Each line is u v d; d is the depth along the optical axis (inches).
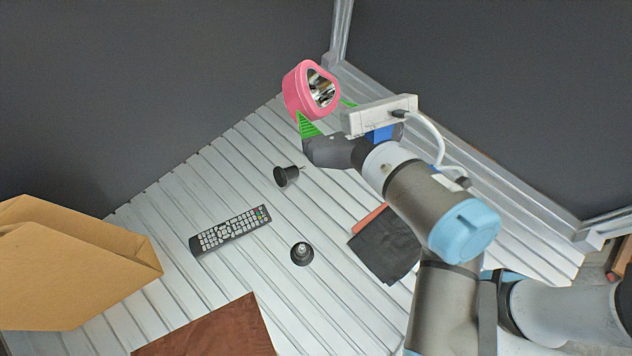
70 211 16.73
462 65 26.37
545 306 14.12
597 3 17.58
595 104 20.97
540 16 19.98
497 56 23.69
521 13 20.65
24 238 13.57
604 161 22.98
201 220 26.74
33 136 17.66
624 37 17.69
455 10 23.74
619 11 17.14
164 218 27.23
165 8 18.40
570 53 20.10
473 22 23.34
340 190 28.54
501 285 17.16
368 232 25.35
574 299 12.91
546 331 14.29
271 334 22.58
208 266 24.85
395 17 28.15
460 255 9.44
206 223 26.62
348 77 35.79
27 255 14.36
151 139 24.61
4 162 17.43
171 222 26.61
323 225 26.82
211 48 22.99
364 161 12.93
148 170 26.77
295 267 25.00
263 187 28.48
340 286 24.37
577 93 21.33
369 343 22.47
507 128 27.17
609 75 19.36
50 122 17.85
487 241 9.72
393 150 12.15
